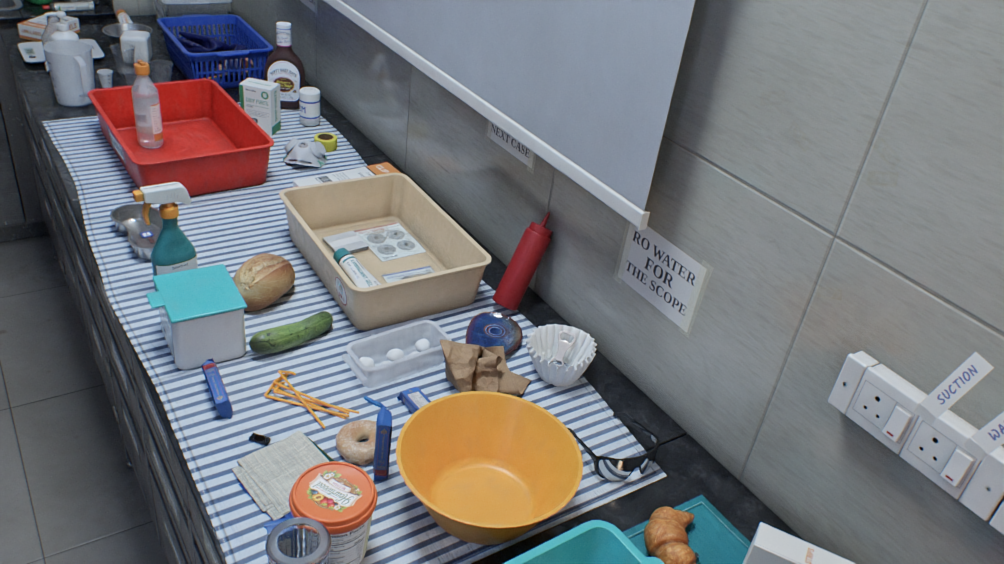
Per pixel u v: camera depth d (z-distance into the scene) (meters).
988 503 0.974
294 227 1.742
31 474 2.245
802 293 1.174
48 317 2.807
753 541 1.105
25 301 2.865
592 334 1.619
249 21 2.972
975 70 0.913
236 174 1.943
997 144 0.910
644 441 1.406
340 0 2.133
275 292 1.569
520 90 1.545
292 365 1.461
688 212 1.329
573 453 1.219
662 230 1.389
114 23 2.856
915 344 1.043
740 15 1.162
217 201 1.912
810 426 1.212
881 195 1.039
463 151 1.889
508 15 1.527
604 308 1.569
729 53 1.193
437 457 1.273
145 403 1.639
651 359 1.484
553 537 1.211
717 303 1.318
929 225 0.995
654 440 1.358
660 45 1.221
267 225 1.849
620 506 1.277
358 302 1.516
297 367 1.458
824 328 1.155
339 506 1.069
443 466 1.282
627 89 1.300
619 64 1.304
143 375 1.398
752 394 1.295
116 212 1.761
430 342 1.563
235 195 1.946
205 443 1.283
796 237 1.162
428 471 1.252
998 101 0.900
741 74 1.183
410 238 1.867
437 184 2.029
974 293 0.966
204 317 1.378
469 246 1.684
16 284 2.939
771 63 1.136
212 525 1.158
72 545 2.075
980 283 0.958
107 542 2.094
